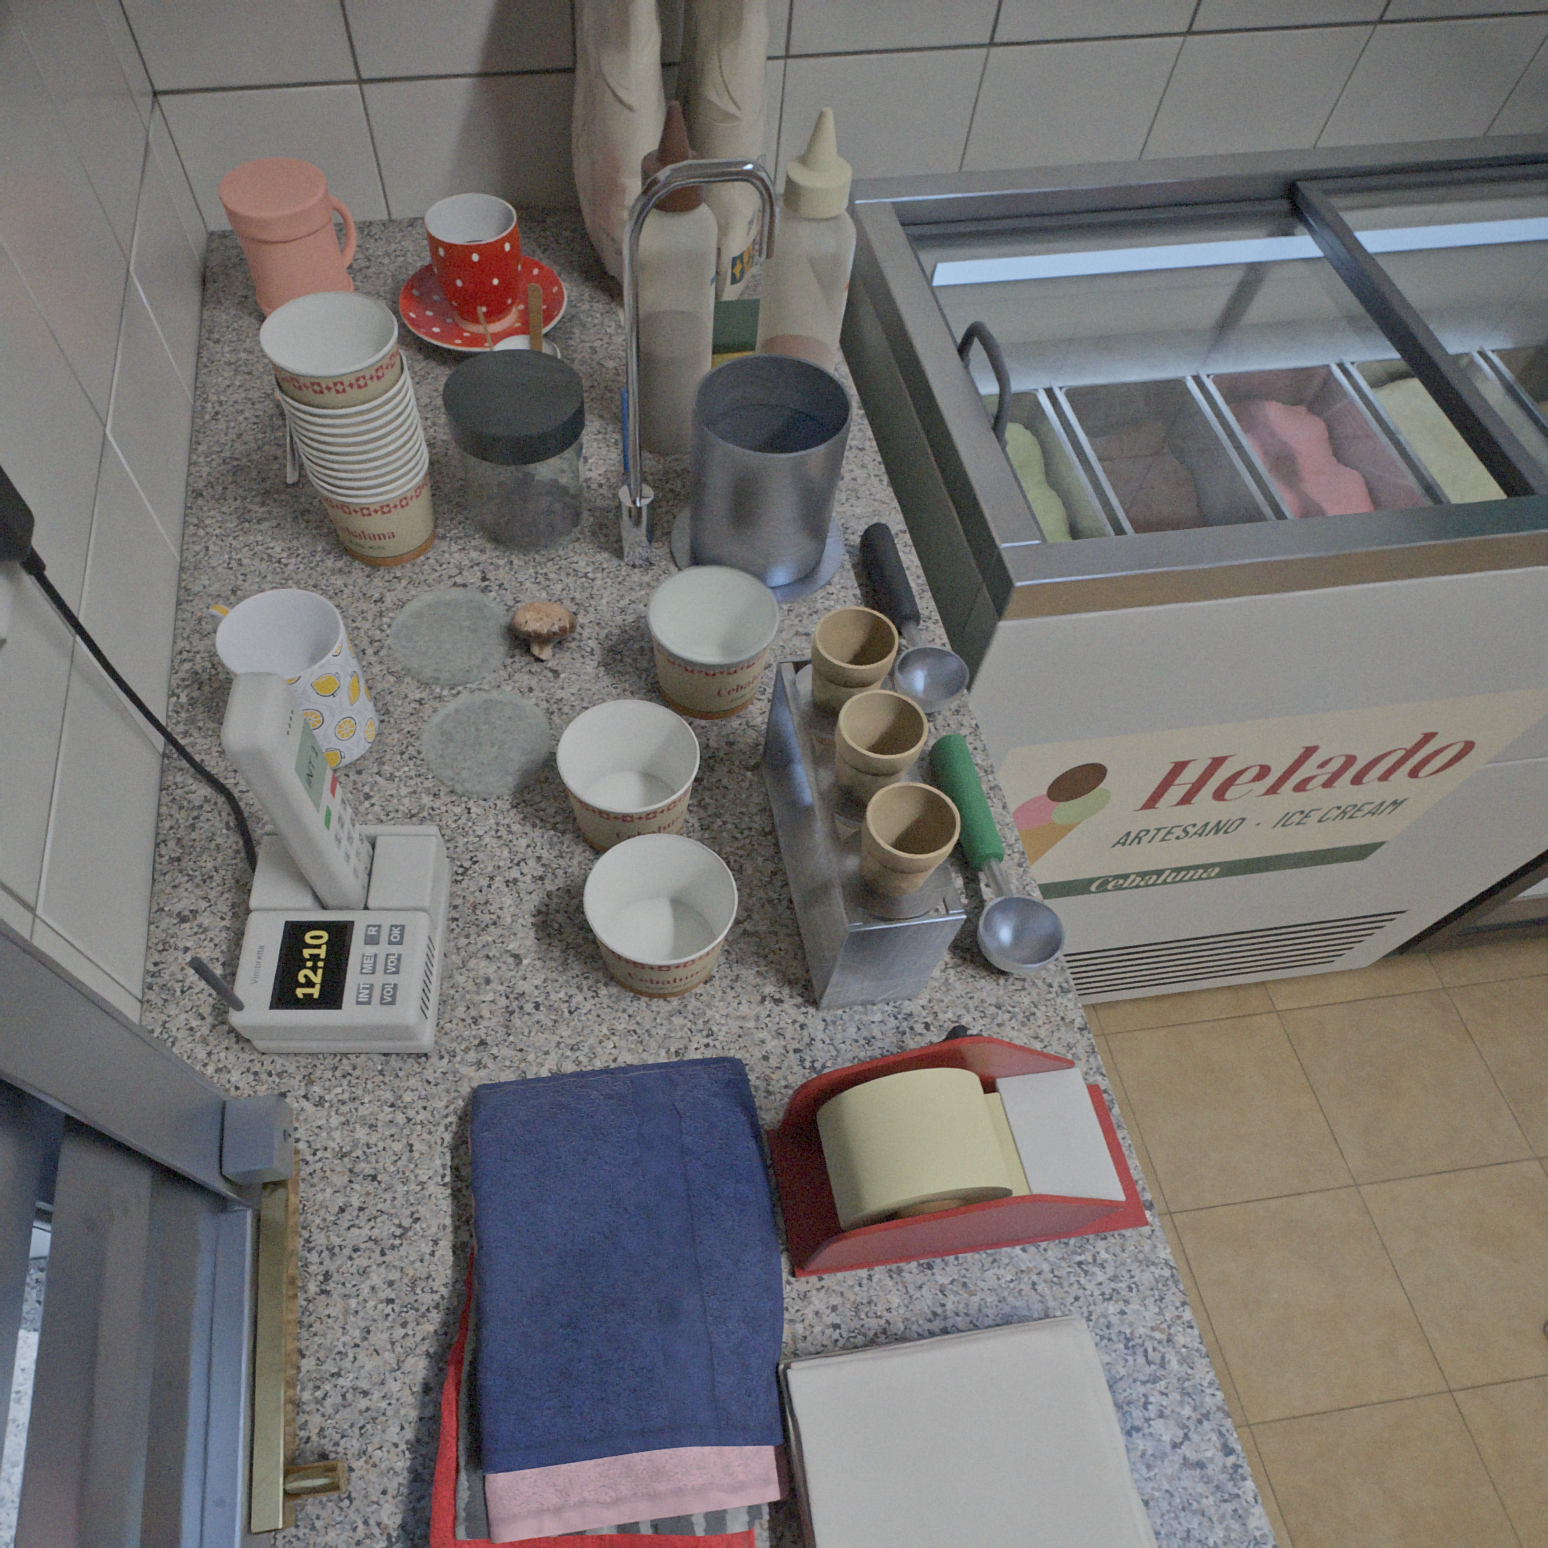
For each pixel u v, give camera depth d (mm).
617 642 670
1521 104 939
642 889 568
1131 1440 457
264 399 777
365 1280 485
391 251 866
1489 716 917
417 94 814
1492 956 1632
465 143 849
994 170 905
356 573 695
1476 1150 1486
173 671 655
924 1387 436
